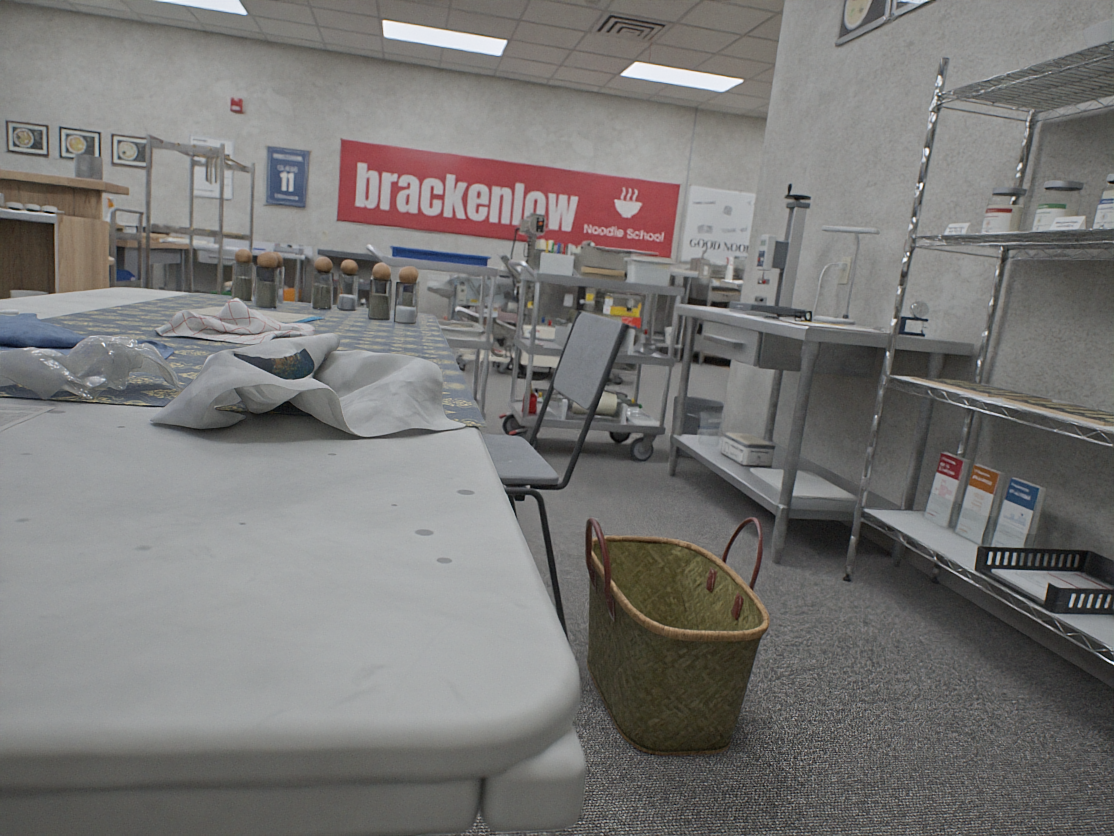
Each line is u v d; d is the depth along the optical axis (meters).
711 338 2.998
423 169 8.708
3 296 2.997
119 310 1.313
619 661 1.494
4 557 0.325
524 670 0.278
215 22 7.671
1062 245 2.037
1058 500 2.132
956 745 1.593
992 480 2.136
